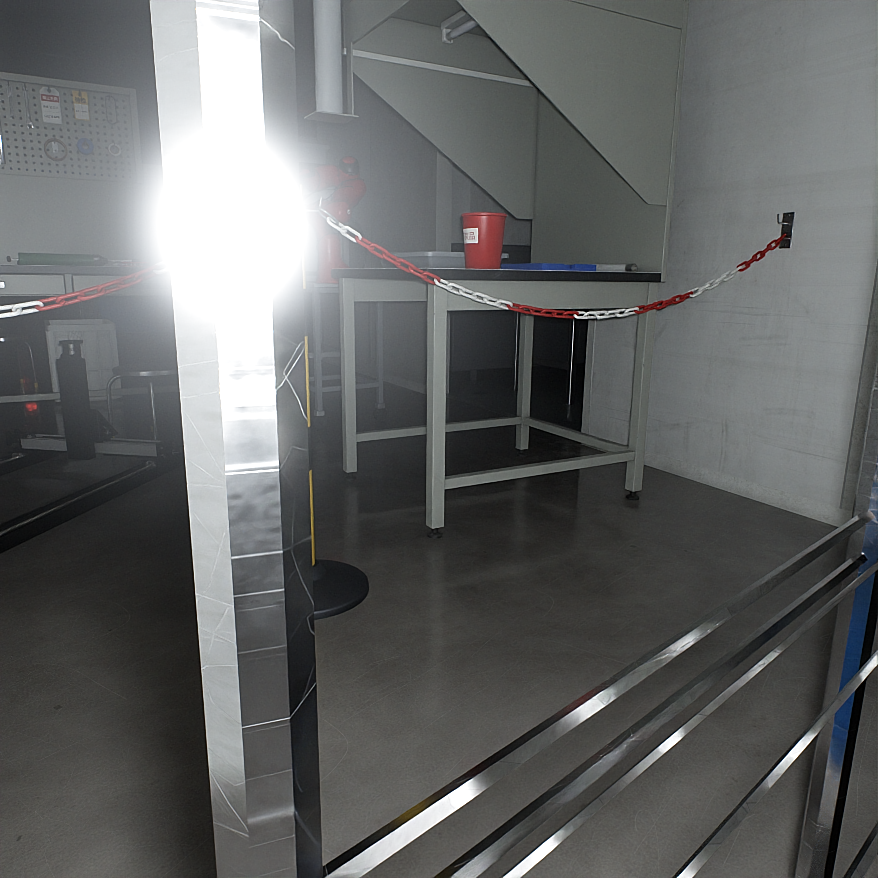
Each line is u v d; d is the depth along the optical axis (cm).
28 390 435.9
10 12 655.0
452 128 248.5
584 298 207.7
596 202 241.5
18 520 199.7
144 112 1058.2
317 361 329.3
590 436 252.8
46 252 317.8
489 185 260.5
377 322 346.6
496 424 281.4
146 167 330.2
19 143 304.9
